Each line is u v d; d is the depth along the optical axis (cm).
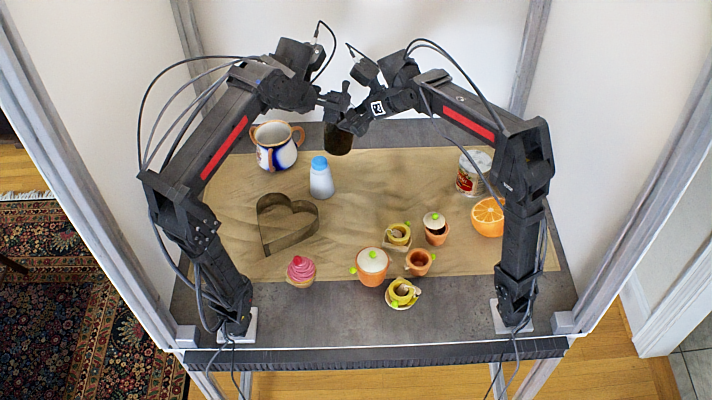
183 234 77.2
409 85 95.6
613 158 93.8
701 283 153.9
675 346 187.0
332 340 107.6
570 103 112.6
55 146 62.4
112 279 86.0
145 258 101.0
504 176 83.0
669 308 172.5
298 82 89.1
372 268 109.7
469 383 191.4
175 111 121.5
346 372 195.9
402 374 194.8
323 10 124.6
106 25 84.5
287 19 126.2
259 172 139.1
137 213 98.0
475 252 120.8
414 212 128.9
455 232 124.6
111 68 87.0
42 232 242.3
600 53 96.0
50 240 239.0
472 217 120.3
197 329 107.3
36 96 59.1
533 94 136.9
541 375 126.1
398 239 119.1
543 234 91.0
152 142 106.6
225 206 131.7
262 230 126.5
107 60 85.3
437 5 124.0
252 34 129.1
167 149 115.7
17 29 53.2
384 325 109.5
